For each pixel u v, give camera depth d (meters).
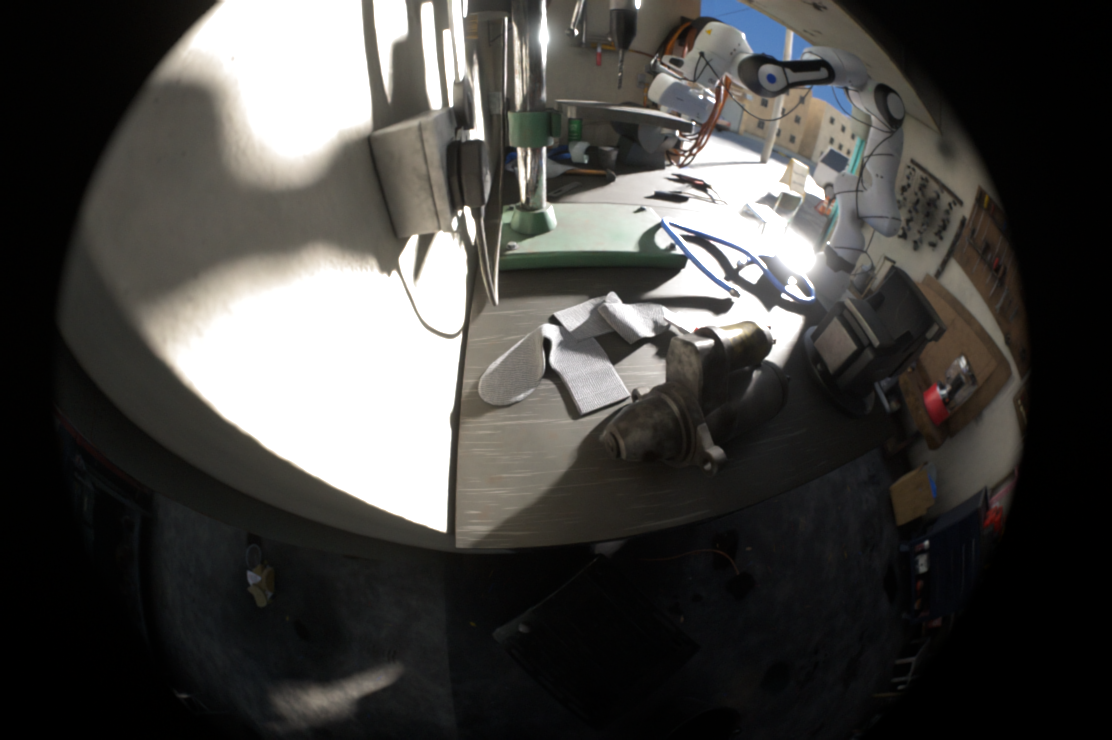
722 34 0.237
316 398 0.105
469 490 0.280
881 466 1.012
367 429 0.147
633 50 0.725
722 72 0.325
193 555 0.668
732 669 0.600
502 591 0.909
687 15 0.529
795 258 0.736
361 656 0.663
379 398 0.165
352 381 0.136
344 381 0.129
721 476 0.279
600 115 0.296
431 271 0.277
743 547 0.942
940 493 0.539
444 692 0.619
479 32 0.428
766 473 0.275
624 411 0.264
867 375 0.269
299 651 0.589
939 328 0.153
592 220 0.542
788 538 0.922
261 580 0.729
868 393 0.291
